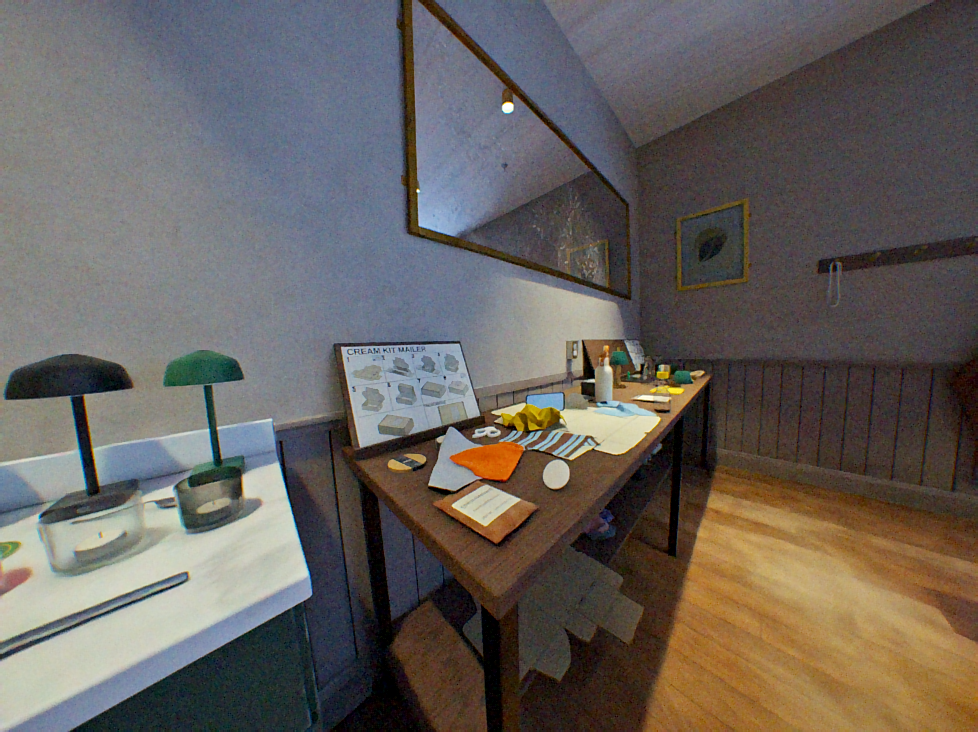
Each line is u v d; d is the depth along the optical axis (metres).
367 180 0.763
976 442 1.300
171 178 0.490
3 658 0.179
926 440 1.472
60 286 0.406
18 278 0.378
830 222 1.685
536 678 0.823
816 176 1.709
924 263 1.433
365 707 0.756
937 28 1.321
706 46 1.590
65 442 0.414
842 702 0.704
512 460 0.618
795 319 1.852
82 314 0.423
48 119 0.389
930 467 1.466
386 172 0.803
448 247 0.981
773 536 1.373
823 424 1.784
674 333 2.445
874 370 1.602
